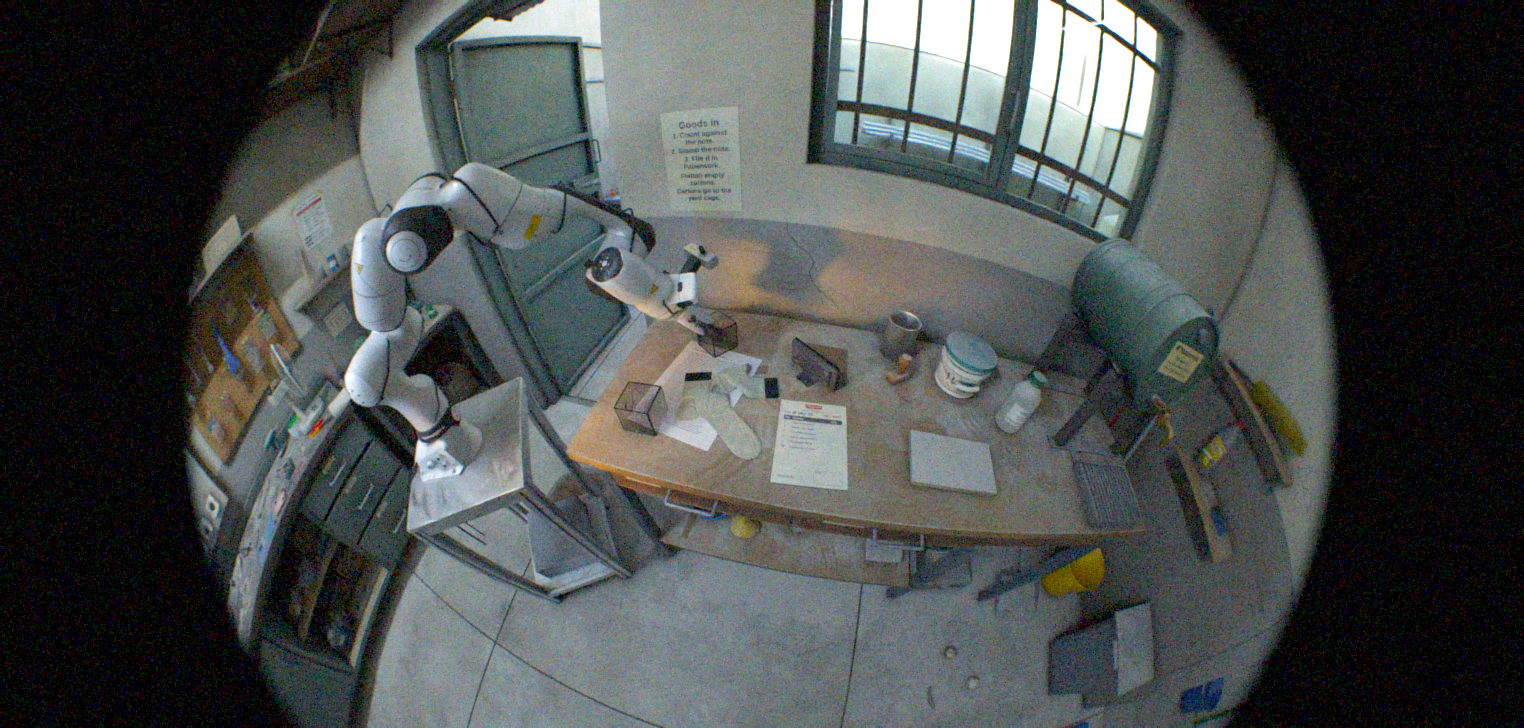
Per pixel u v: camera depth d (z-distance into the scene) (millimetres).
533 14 1194
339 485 631
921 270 797
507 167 1066
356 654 445
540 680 837
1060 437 640
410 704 503
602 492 1476
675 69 542
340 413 655
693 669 968
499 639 915
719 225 834
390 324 360
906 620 1086
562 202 450
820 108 606
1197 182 257
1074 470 596
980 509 561
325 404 676
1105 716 484
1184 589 405
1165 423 375
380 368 370
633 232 581
